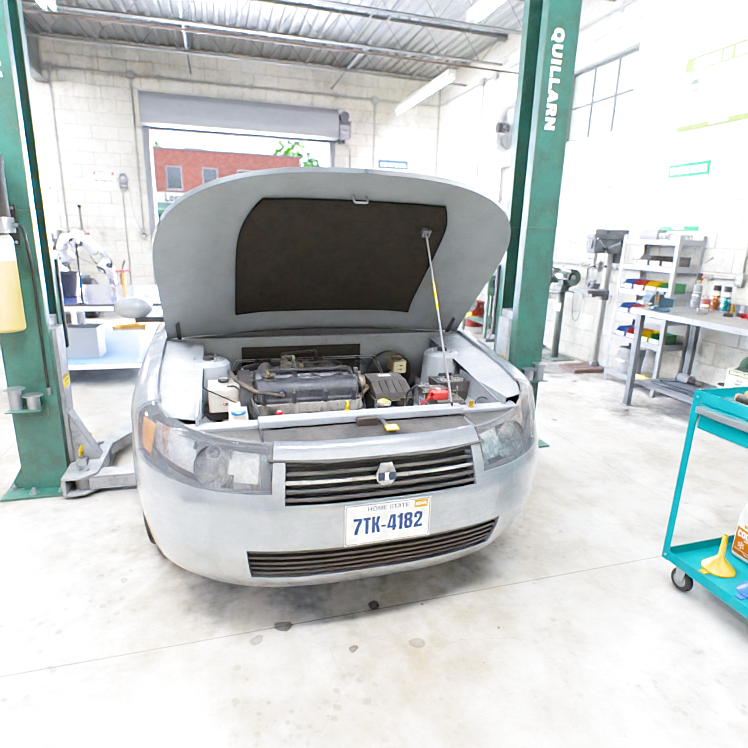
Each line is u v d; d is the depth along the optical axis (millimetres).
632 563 2376
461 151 9118
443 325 2875
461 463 1868
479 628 1955
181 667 1740
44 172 8378
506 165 7737
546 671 1768
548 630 1954
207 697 1631
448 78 6916
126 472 2866
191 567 1854
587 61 5962
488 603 2090
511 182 3420
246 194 1784
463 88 8925
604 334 5927
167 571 2226
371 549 1792
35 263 2567
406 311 2746
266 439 1789
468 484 1972
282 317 2614
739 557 2203
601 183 5850
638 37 5232
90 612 1974
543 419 4241
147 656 1780
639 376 5105
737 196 4324
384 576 2238
